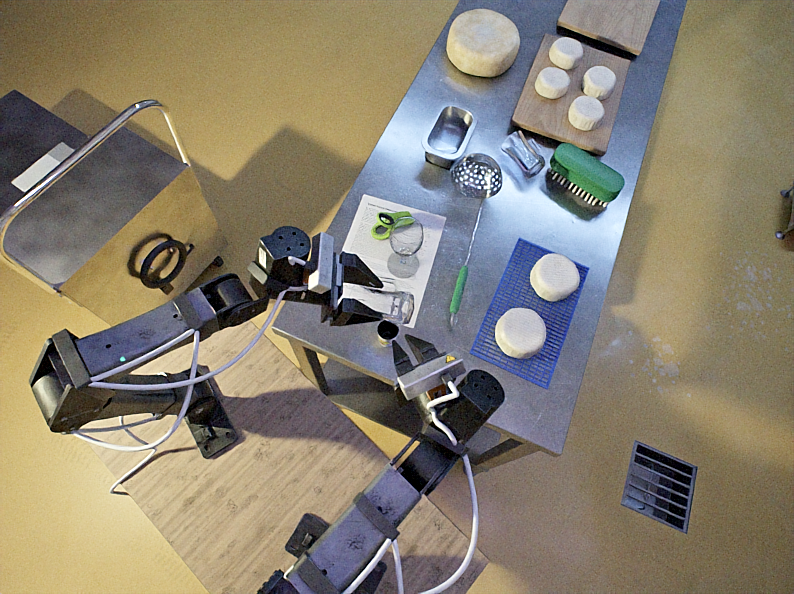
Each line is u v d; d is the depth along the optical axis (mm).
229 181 2237
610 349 2039
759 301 2178
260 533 954
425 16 2758
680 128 2555
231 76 2485
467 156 1139
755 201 2398
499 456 1322
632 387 1980
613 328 2077
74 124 2303
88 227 1424
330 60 2576
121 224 1436
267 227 2156
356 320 857
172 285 1795
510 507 1770
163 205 1532
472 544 592
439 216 1198
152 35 2559
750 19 2942
